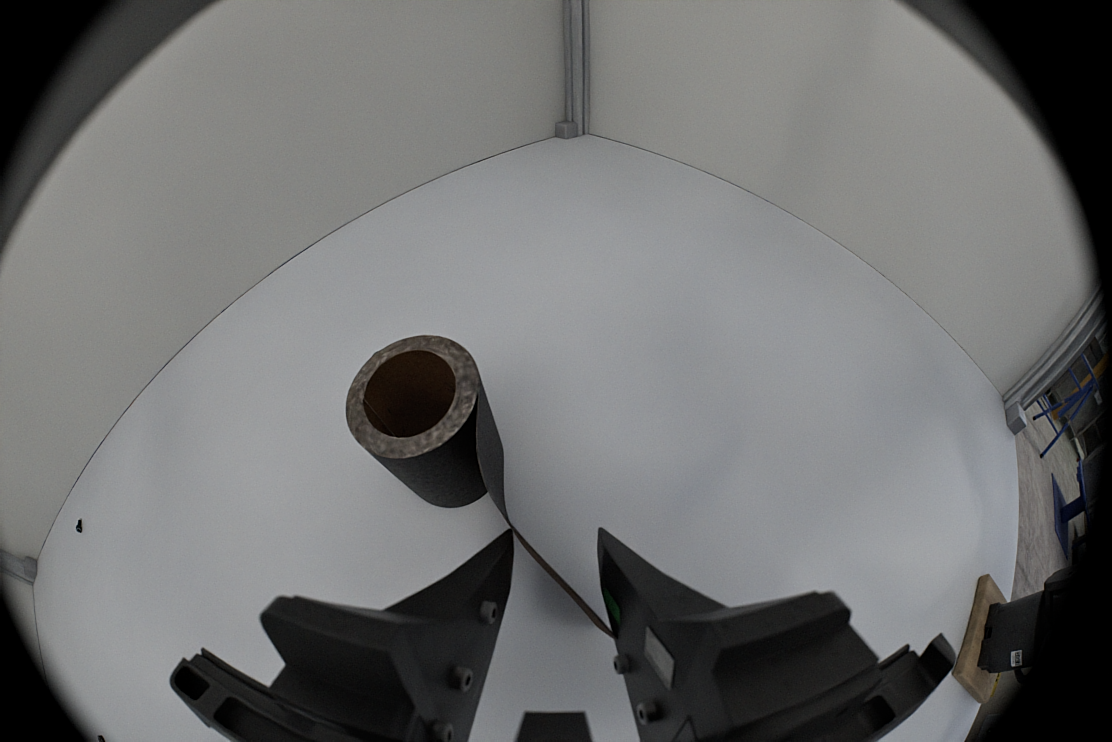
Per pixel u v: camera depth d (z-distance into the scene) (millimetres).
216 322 291
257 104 197
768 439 185
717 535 157
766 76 249
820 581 130
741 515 161
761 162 341
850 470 164
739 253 294
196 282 256
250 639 122
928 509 132
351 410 129
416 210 368
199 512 166
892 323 237
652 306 252
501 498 163
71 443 152
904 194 204
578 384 216
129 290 186
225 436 204
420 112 338
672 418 198
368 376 138
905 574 113
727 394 205
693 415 199
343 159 314
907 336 227
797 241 314
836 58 164
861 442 173
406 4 216
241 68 155
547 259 291
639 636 65
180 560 142
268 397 224
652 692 53
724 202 359
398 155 361
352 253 327
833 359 216
